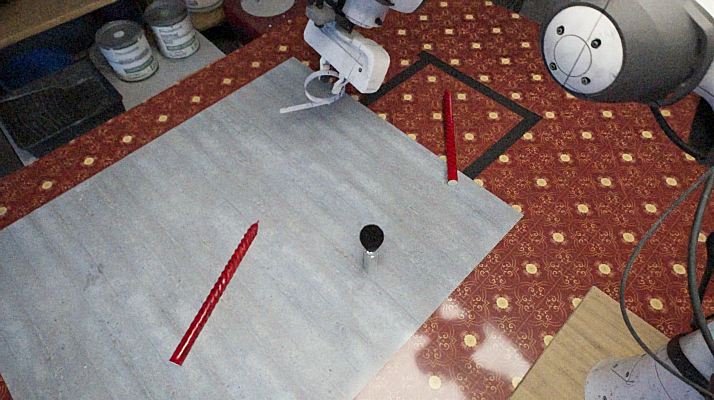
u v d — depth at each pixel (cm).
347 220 84.4
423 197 87.1
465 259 79.1
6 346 72.0
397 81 107.1
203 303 73.4
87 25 263.7
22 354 71.2
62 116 143.7
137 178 91.4
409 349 70.3
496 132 96.8
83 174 92.5
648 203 85.3
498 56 111.7
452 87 105.5
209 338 71.9
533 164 91.4
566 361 67.8
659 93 31.5
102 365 69.9
